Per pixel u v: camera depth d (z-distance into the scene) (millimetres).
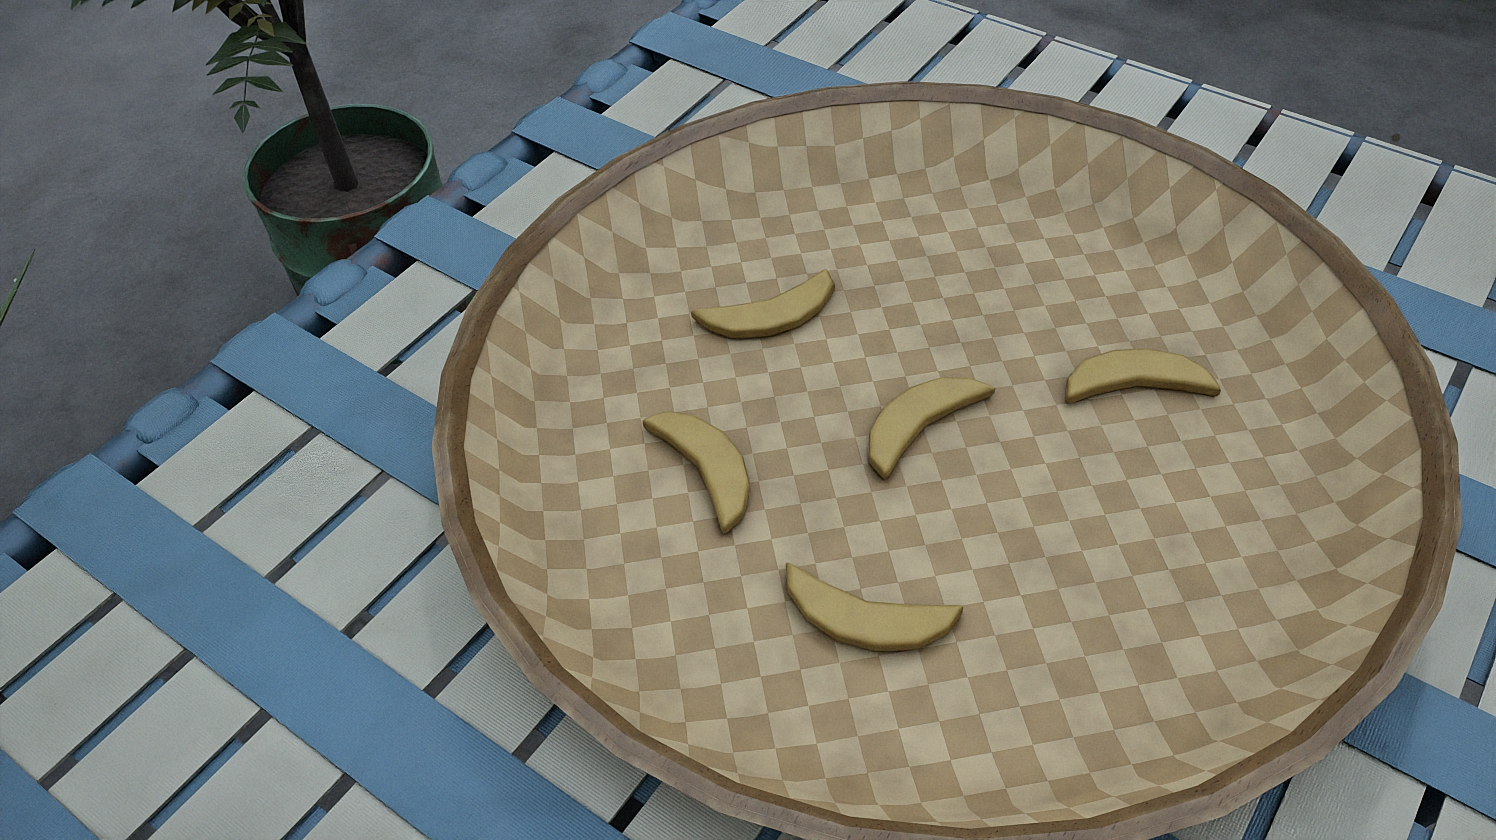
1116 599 498
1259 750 419
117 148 1416
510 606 462
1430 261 629
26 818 460
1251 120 711
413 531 541
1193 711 463
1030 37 774
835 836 398
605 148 713
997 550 516
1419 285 616
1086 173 651
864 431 561
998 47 768
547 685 438
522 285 586
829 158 673
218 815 459
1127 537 518
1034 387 574
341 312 638
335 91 1475
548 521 530
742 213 659
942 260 633
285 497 556
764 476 546
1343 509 517
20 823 459
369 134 1163
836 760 456
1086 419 561
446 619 511
